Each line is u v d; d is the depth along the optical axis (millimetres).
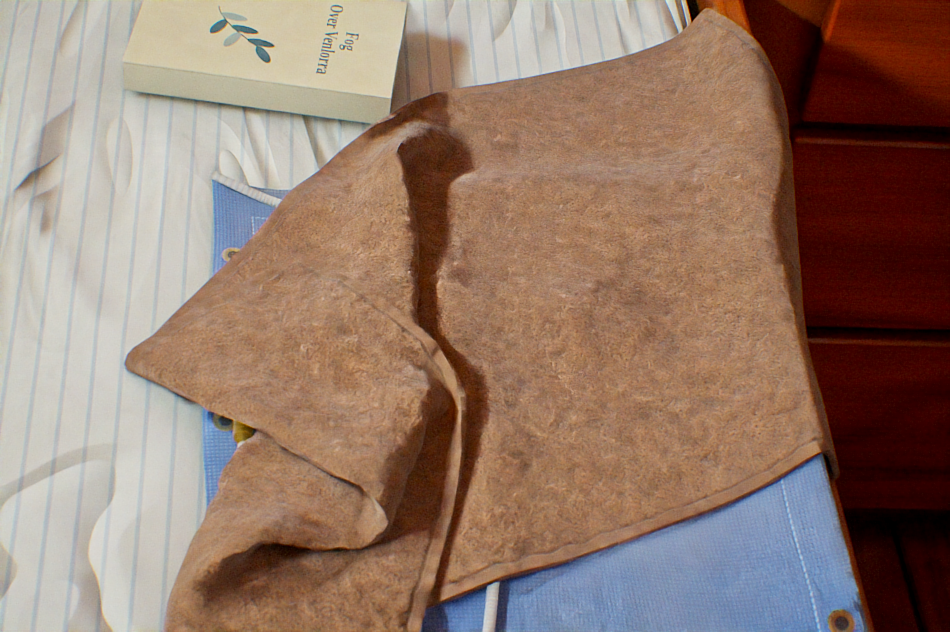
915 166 1519
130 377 1067
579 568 1001
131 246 1146
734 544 1027
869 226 1565
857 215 1554
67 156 1199
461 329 1106
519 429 1058
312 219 1158
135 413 1053
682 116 1298
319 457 993
